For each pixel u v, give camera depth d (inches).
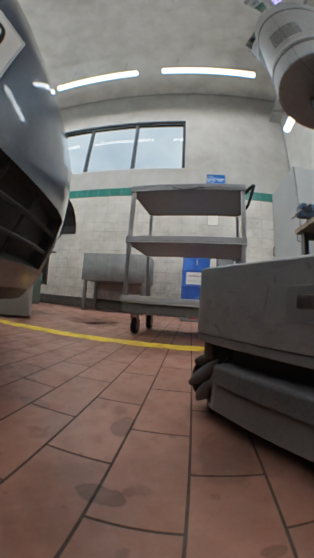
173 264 132.80
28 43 7.26
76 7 61.12
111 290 136.50
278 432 9.13
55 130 14.14
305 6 9.97
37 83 9.85
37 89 10.07
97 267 118.68
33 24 66.04
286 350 9.65
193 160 137.01
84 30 80.92
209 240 49.44
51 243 20.62
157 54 105.40
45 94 11.26
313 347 8.38
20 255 17.39
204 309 15.76
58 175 16.64
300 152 108.73
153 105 145.43
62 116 156.89
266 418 10.03
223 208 60.58
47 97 11.68
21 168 11.14
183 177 136.86
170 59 109.38
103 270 118.08
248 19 66.17
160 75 125.29
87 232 141.96
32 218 14.97
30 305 60.66
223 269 14.40
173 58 108.28
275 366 11.75
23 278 17.64
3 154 9.46
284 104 19.54
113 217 140.37
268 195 128.32
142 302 51.76
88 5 61.24
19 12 5.09
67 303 139.81
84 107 154.50
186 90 139.01
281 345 9.94
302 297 9.17
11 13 4.50
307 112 19.53
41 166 13.31
